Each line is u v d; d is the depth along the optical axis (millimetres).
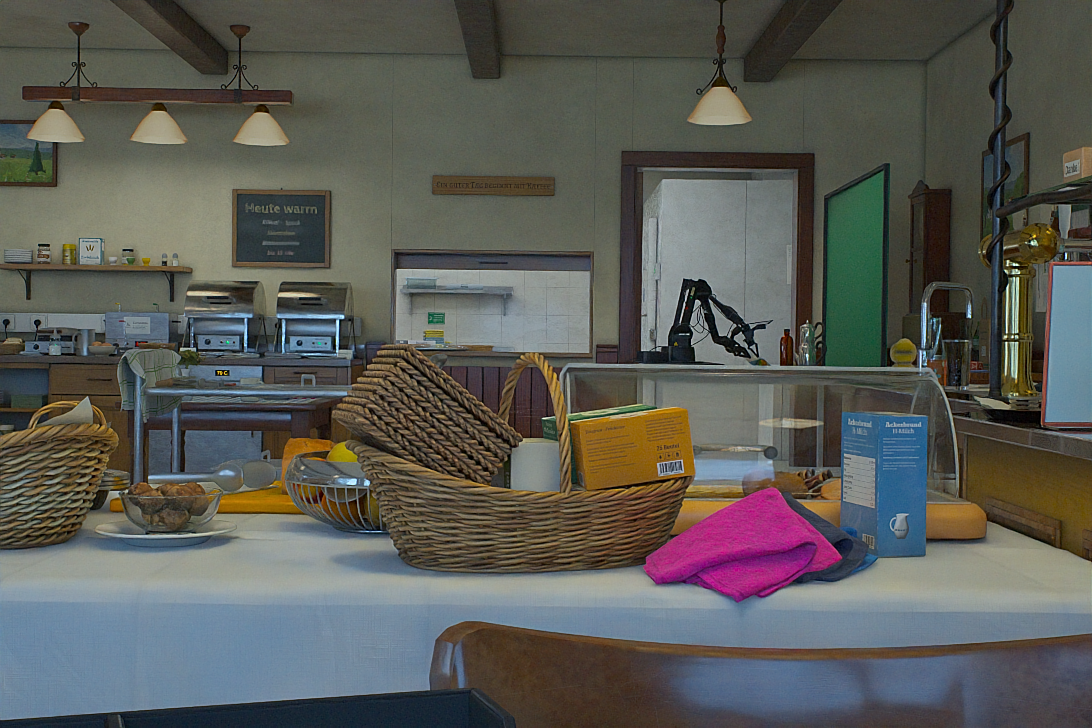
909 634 1512
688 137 8608
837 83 8609
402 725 546
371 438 1614
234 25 7864
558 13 7487
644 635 1511
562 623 1508
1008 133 7093
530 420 8614
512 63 8596
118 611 1505
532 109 8600
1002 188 2939
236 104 7902
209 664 1507
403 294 12946
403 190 8601
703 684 972
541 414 8605
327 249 8584
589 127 8603
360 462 1636
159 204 8593
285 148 8593
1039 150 6652
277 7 7440
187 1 7339
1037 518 1990
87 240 8445
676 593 1523
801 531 1558
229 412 5815
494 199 8605
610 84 8601
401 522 1613
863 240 7204
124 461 7990
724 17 7534
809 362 7721
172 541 1757
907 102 8613
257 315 8220
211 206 8595
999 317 2942
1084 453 1742
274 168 8594
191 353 5946
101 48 8567
